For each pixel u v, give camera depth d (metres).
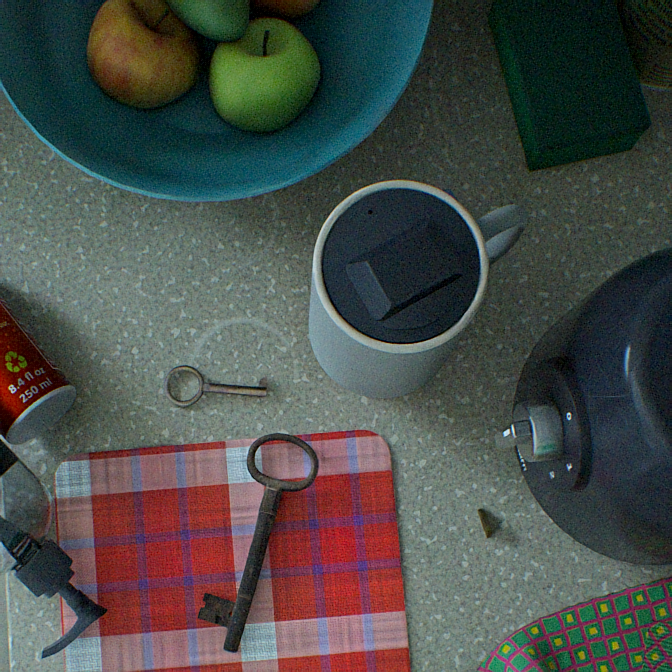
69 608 0.584
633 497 0.476
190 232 0.611
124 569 0.586
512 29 0.589
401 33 0.566
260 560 0.577
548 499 0.560
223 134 0.610
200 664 0.580
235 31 0.556
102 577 0.586
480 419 0.598
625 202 0.614
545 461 0.531
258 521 0.580
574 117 0.583
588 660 0.580
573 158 0.608
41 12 0.588
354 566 0.586
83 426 0.598
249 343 0.603
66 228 0.612
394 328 0.468
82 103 0.591
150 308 0.606
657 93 0.622
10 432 0.555
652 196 0.614
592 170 0.616
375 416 0.598
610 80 0.586
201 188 0.557
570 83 0.585
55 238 0.611
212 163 0.591
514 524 0.591
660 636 0.579
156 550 0.587
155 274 0.608
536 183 0.615
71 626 0.582
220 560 0.587
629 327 0.457
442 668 0.581
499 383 0.601
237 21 0.552
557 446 0.499
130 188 0.535
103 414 0.599
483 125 0.619
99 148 0.575
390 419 0.598
